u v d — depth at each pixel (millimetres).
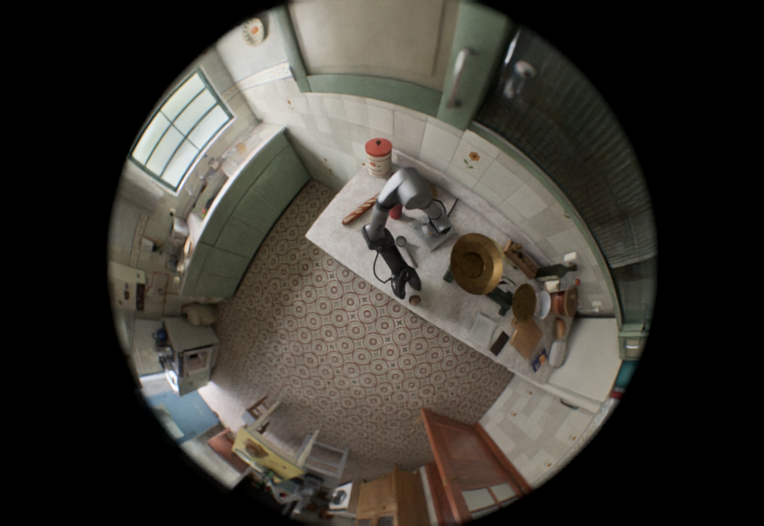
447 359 1413
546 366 567
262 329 1489
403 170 298
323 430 1232
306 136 995
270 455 511
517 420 760
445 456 574
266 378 1367
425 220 725
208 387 1226
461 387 1336
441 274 701
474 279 522
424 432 1219
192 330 1060
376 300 1543
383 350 1451
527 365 587
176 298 914
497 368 1354
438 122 462
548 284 596
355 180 797
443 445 729
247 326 1491
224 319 1501
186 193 719
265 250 1660
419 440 1188
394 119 553
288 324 1504
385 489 610
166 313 734
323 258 1627
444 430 966
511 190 515
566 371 450
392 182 311
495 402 1243
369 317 1514
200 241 832
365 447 1174
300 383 1373
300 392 1348
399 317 1509
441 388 1347
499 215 657
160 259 607
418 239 731
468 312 666
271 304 1543
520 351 594
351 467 1052
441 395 1329
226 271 1249
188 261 746
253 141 948
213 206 823
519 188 476
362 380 1390
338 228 748
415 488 585
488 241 519
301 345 1462
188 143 472
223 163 922
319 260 1624
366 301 1542
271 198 1384
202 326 1286
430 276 700
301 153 1322
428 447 1148
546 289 610
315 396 1343
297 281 1587
